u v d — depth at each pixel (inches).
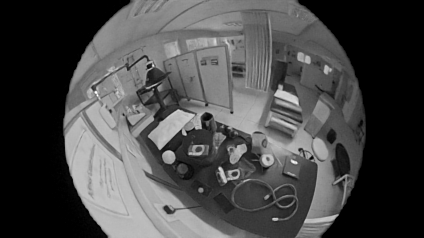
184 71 78.78
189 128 26.09
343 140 29.71
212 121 28.56
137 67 62.67
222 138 29.52
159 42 66.22
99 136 7.57
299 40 64.36
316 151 25.60
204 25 75.33
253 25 41.59
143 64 66.68
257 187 18.82
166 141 30.25
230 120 77.03
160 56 78.69
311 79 98.89
